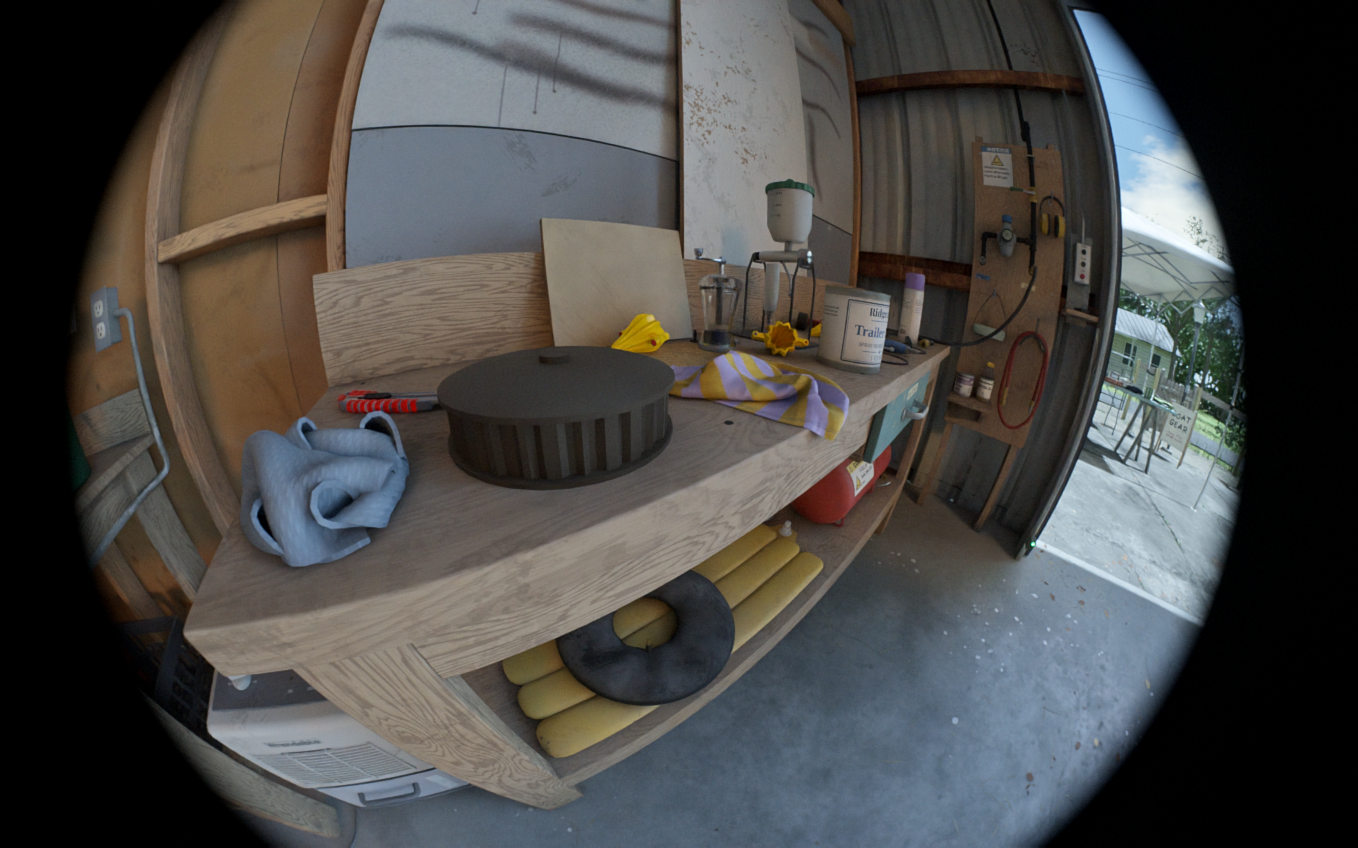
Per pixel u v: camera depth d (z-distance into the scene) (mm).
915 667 644
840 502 832
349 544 108
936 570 998
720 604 647
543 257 474
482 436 176
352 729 190
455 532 137
